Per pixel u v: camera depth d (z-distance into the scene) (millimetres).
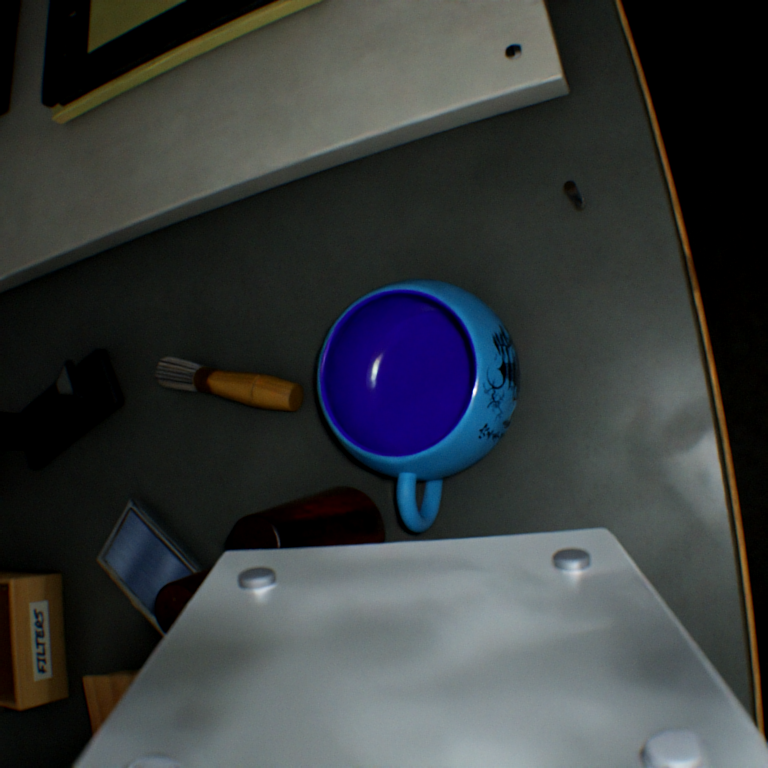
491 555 121
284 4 458
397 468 372
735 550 353
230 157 480
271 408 458
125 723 77
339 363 420
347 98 446
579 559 111
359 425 425
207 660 91
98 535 527
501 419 370
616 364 388
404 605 105
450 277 433
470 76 413
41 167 564
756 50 1198
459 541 129
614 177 398
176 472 502
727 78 1218
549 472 397
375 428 430
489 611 100
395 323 431
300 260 477
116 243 541
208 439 493
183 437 502
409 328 432
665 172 387
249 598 111
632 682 78
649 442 377
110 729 75
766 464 1139
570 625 94
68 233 539
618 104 400
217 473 487
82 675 523
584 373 395
